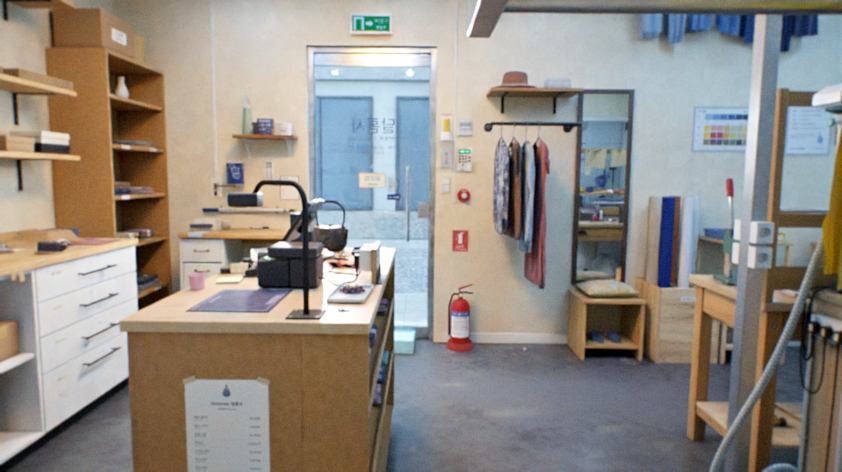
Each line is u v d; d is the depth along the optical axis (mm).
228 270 1991
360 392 1373
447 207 4076
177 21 3953
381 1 3928
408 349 3886
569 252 4104
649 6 289
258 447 1389
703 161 4027
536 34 3943
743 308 2022
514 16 3931
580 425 2795
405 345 3884
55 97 3274
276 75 3987
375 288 1759
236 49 3970
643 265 4110
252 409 1379
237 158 4050
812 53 3942
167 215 4064
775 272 2059
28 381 2425
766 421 2127
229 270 1994
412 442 2601
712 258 4101
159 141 4008
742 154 4020
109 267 2882
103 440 2594
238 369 1369
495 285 4134
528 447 2563
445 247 4107
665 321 3714
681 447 2576
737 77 3964
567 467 2389
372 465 1644
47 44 3271
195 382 1373
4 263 2299
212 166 4058
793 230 4074
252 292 1669
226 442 1388
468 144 4027
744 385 2046
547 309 4150
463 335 3977
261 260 1733
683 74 3964
